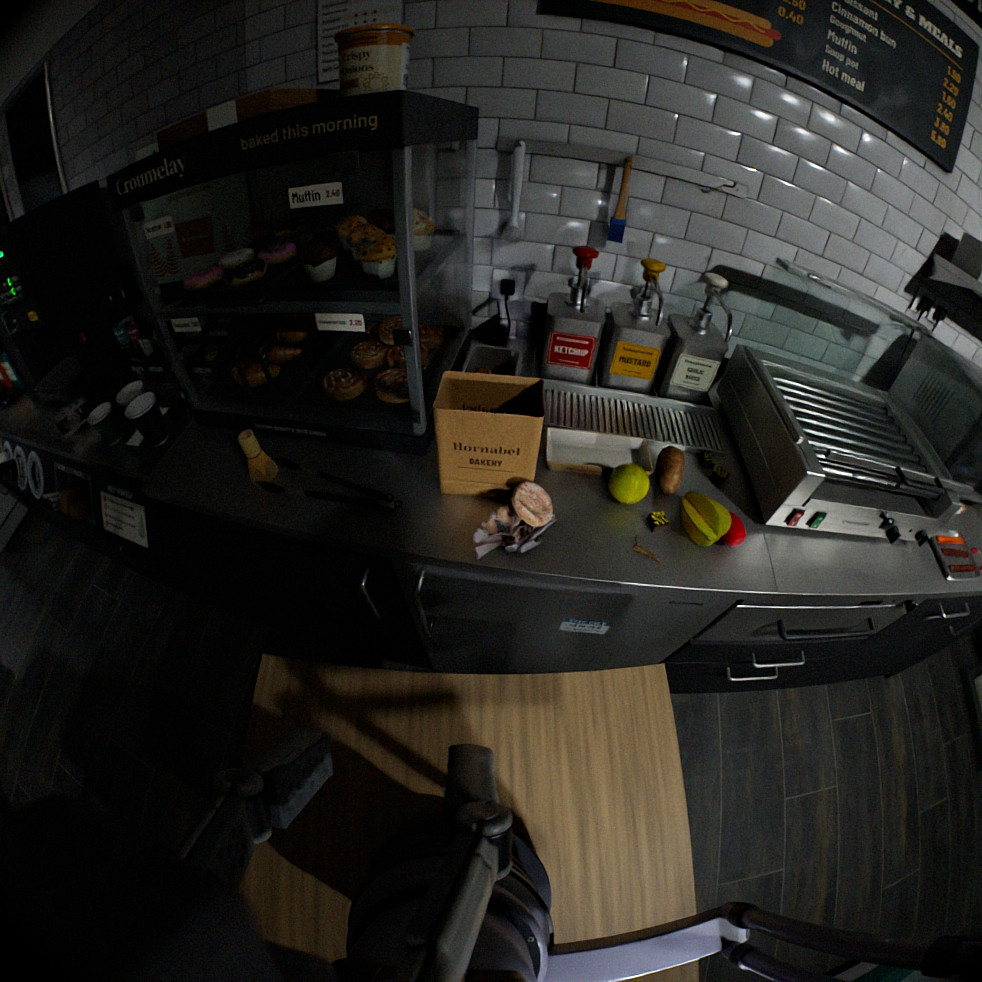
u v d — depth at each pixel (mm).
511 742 432
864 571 617
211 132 320
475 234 876
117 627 1184
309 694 443
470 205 763
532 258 907
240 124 320
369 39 332
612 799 381
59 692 870
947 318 705
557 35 497
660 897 281
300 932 214
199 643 1248
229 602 1158
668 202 749
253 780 60
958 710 1021
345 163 375
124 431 743
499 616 790
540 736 439
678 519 690
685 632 771
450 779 79
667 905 272
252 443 622
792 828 871
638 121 621
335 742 406
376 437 731
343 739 410
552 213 817
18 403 809
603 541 650
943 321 721
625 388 900
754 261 804
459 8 457
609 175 727
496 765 410
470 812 63
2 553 1184
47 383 819
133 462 677
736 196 698
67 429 710
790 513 638
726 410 894
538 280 949
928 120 346
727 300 897
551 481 732
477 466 638
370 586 774
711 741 1166
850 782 947
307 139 349
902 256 647
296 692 442
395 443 737
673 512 701
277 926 211
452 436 593
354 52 346
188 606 1344
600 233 835
